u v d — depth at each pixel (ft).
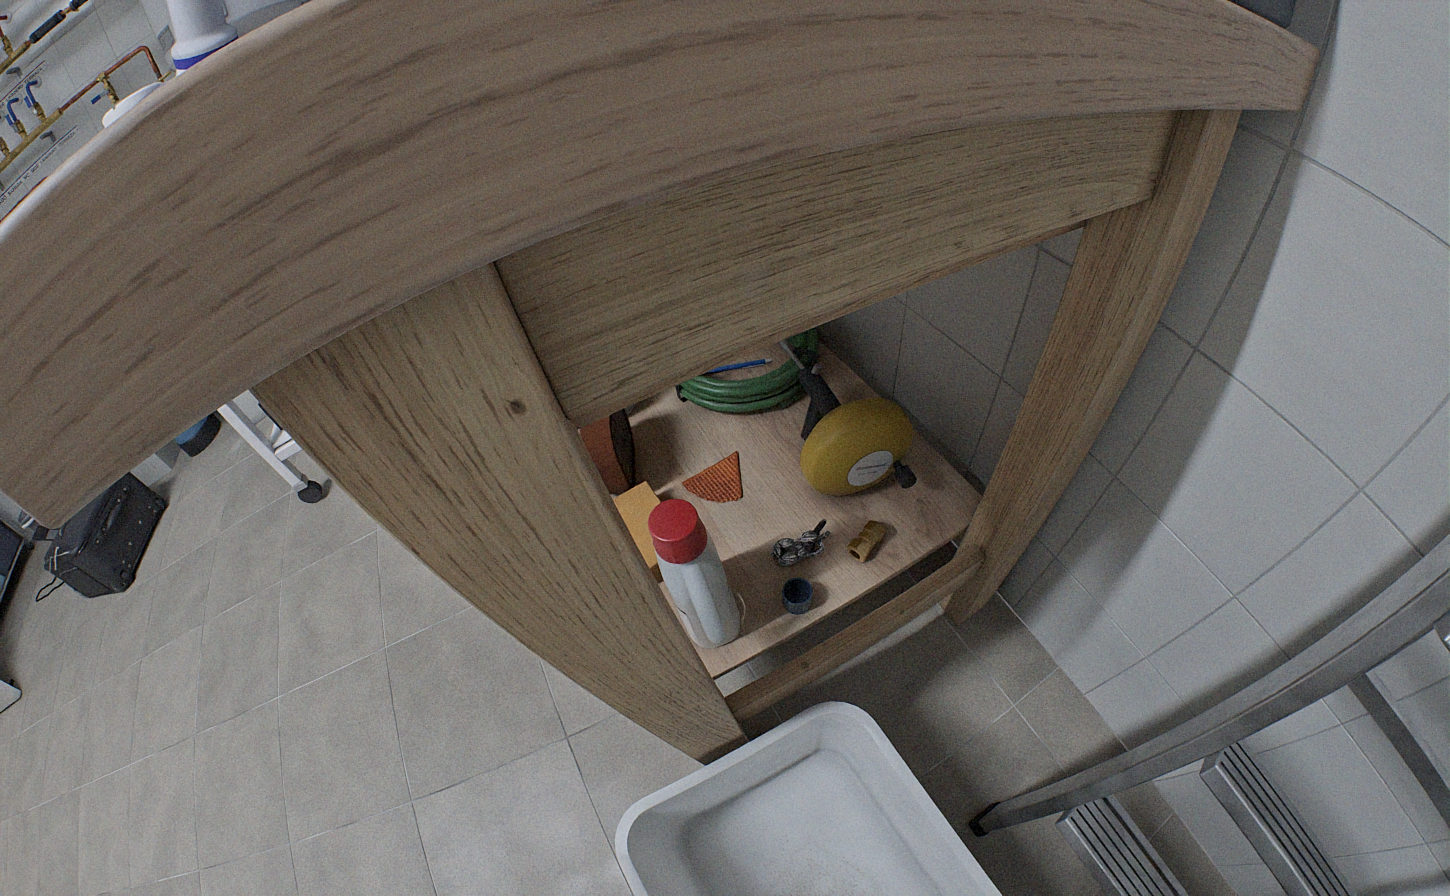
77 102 2.149
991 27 0.278
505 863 2.075
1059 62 0.322
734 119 0.262
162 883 1.628
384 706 2.659
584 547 0.640
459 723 2.591
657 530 1.550
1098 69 0.343
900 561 2.167
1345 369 0.792
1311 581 1.024
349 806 2.227
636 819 1.723
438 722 2.595
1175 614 1.614
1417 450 0.645
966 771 2.207
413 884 1.962
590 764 2.427
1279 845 0.672
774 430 2.727
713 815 2.211
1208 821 1.592
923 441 2.575
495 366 0.417
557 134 0.224
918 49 0.273
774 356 3.112
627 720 2.576
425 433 0.421
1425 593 0.449
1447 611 0.406
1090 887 1.693
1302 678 0.699
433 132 0.193
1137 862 1.245
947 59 0.286
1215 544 1.361
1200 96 0.436
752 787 2.278
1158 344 1.337
